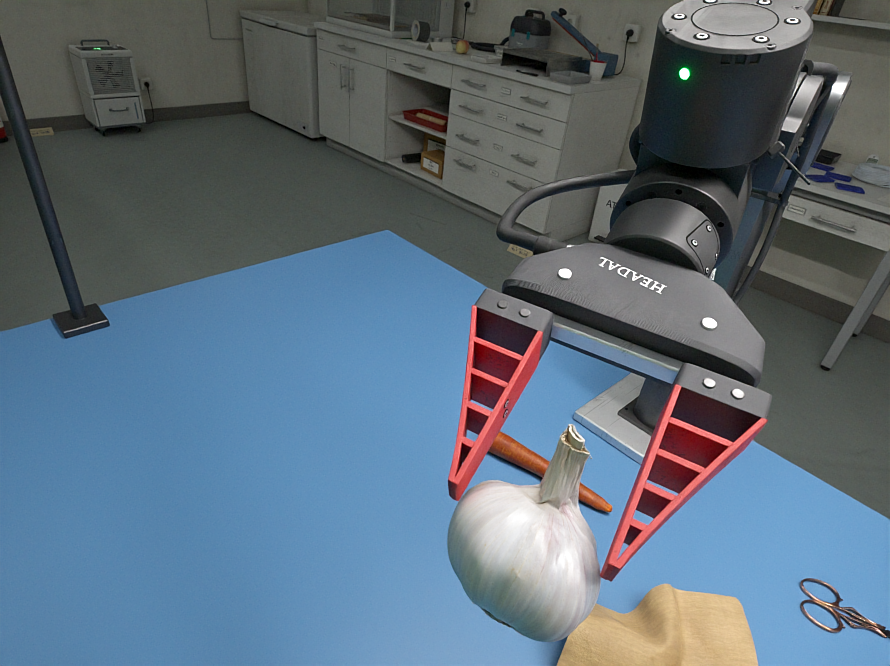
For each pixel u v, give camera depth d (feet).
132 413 2.292
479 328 0.818
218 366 2.590
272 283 3.257
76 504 1.913
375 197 12.354
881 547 2.077
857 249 9.039
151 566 1.753
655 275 0.786
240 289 3.170
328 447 2.236
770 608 1.829
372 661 1.580
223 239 9.983
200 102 16.230
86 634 1.569
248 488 2.034
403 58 11.776
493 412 0.687
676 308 0.747
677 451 0.695
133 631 1.587
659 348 0.745
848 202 7.227
